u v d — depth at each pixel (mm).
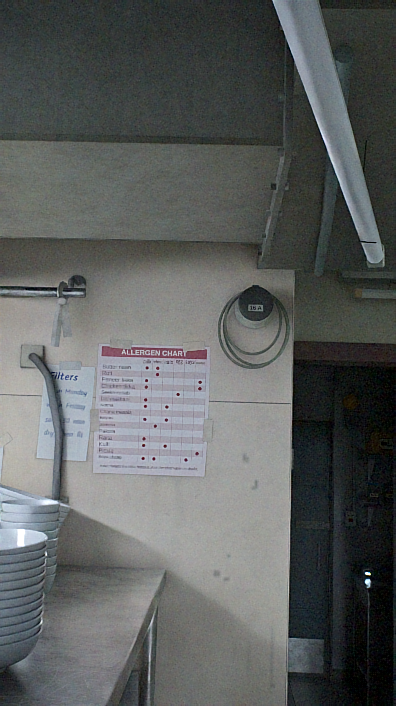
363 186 780
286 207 1315
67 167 993
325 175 1104
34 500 1363
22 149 938
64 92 916
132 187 1065
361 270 1774
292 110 876
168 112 911
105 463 1737
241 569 1698
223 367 1762
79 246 1811
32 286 1801
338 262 1703
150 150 927
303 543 5623
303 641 5526
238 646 1676
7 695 842
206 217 1199
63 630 1126
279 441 1735
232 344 1727
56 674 920
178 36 923
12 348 1782
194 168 980
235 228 1256
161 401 1753
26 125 913
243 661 1671
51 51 924
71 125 912
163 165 973
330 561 5519
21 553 903
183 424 1745
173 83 915
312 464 5700
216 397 1753
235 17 924
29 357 1758
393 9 705
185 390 1755
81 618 1203
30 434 1753
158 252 1804
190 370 1761
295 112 934
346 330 2581
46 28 928
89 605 1297
